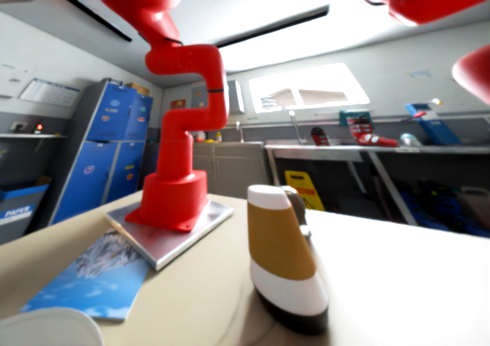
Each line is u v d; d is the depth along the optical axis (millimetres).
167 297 130
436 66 1439
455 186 1100
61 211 1051
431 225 834
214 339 103
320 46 1822
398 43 1666
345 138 1504
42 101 1413
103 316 115
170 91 3117
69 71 1690
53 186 1155
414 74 1485
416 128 1317
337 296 131
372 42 1750
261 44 1782
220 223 247
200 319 114
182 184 254
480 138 1144
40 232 224
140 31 261
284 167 1626
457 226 824
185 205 242
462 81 130
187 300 128
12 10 1312
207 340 102
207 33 1598
